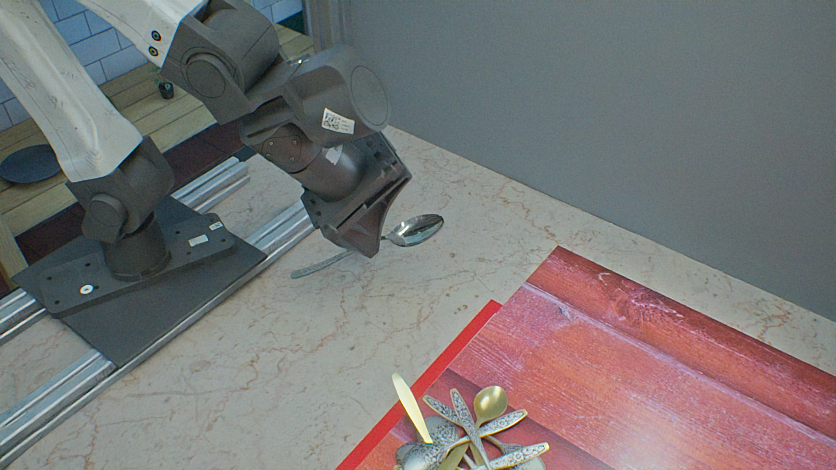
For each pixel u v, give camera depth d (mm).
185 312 737
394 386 714
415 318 780
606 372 726
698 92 731
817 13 623
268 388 712
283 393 707
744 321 778
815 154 691
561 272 831
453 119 969
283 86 542
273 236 833
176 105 1951
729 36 680
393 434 672
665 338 759
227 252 798
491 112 920
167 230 816
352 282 820
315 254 854
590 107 822
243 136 591
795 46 649
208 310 784
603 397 704
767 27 655
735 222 787
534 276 826
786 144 704
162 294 756
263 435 672
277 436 672
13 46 591
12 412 655
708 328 769
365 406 697
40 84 612
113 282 755
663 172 809
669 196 822
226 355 742
